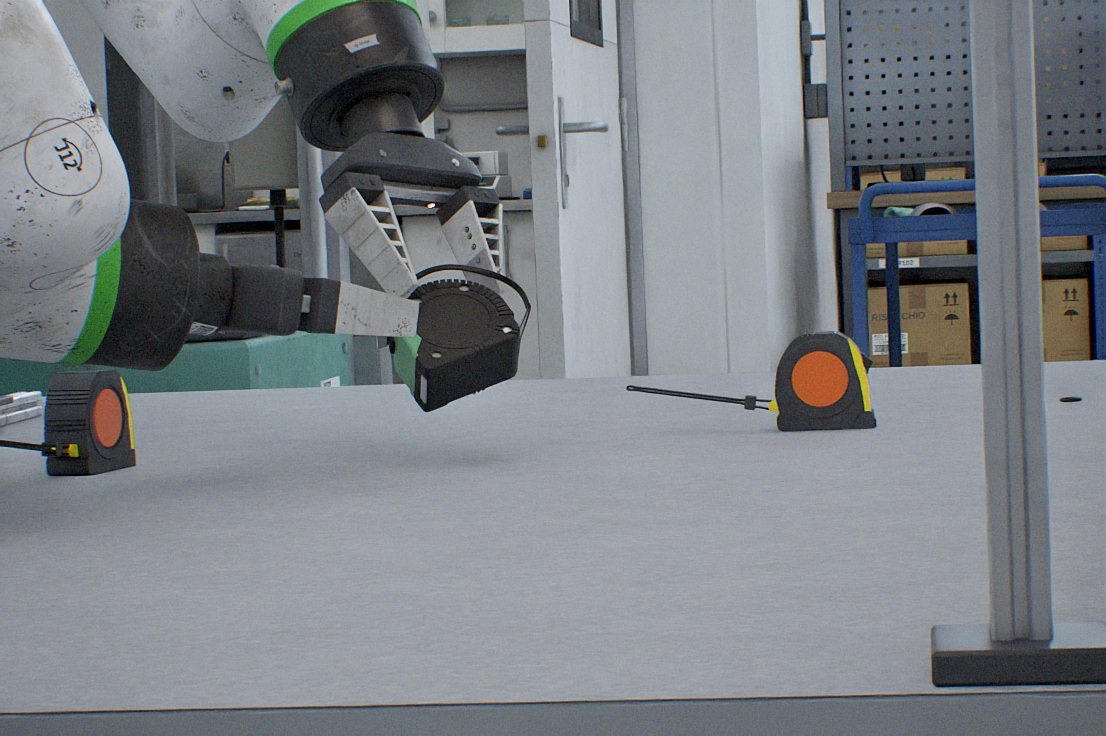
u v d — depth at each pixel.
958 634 0.983
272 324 1.710
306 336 3.926
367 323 1.738
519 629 1.117
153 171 3.739
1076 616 1.090
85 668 1.066
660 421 2.082
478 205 1.905
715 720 0.950
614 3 5.443
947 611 1.116
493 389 2.501
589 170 4.998
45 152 1.503
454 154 1.905
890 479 1.614
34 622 1.192
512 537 1.417
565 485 1.657
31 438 2.173
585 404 2.279
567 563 1.309
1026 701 0.937
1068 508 1.439
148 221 1.684
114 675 1.047
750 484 1.619
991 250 0.958
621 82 5.526
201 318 1.722
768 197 5.600
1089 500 1.470
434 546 1.394
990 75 0.954
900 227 5.794
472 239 1.891
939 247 8.281
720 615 1.131
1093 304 8.823
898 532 1.371
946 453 1.751
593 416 2.155
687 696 0.954
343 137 1.922
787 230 6.158
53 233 1.503
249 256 8.531
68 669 1.066
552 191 4.604
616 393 2.388
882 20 6.852
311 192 4.336
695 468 1.724
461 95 9.040
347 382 4.176
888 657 1.015
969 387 2.287
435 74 1.901
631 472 1.717
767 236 5.535
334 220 1.839
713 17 5.451
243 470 1.836
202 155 9.157
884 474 1.643
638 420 2.100
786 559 1.290
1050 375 2.382
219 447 2.019
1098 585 1.169
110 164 1.529
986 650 0.949
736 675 0.991
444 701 0.964
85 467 1.841
